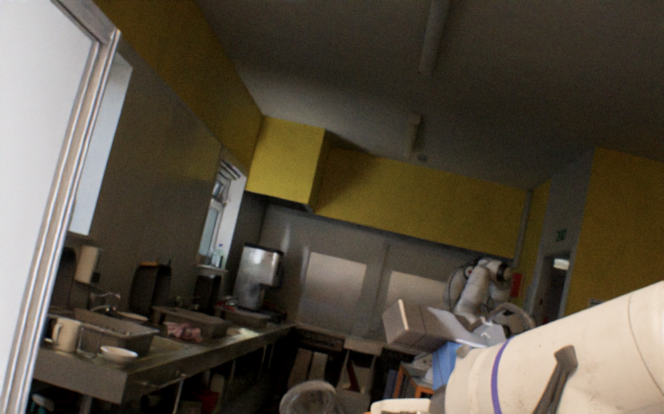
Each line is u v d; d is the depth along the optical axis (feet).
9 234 3.954
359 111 18.330
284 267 25.020
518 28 10.942
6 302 4.067
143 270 13.004
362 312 24.692
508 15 10.569
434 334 1.916
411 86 15.231
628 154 16.171
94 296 10.076
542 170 19.900
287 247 25.112
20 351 4.244
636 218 15.959
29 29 3.679
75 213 10.572
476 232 23.007
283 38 14.062
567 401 1.431
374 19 12.018
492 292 12.632
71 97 4.373
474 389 1.664
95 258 10.350
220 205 20.158
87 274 10.290
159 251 14.233
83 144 4.412
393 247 24.955
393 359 22.455
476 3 10.439
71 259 9.210
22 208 4.048
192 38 13.385
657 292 1.381
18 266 4.137
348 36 13.124
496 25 11.043
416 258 24.869
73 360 7.239
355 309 24.695
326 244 25.069
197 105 14.688
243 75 17.451
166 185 13.793
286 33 13.730
